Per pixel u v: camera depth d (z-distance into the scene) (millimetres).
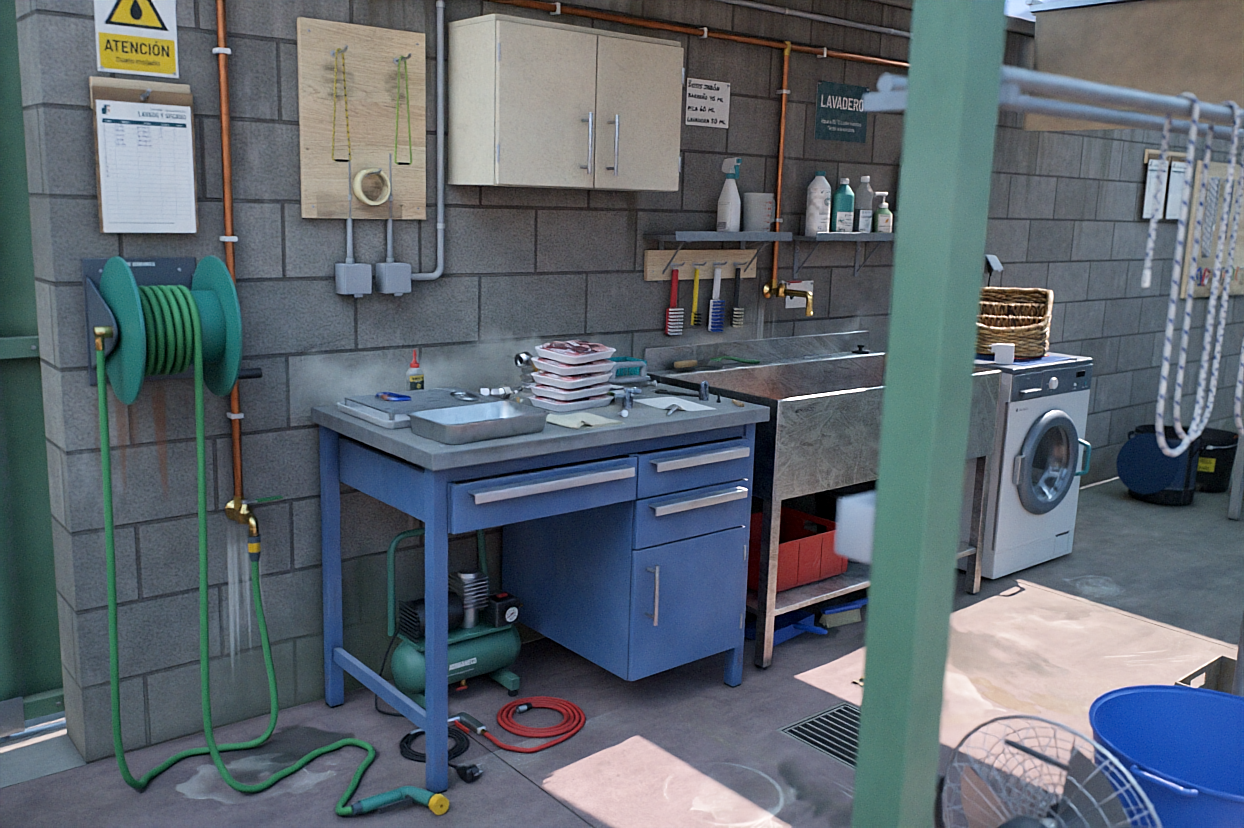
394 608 3081
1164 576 4421
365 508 3124
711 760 2853
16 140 2671
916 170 1339
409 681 3015
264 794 2629
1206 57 4156
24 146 2684
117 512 2691
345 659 2990
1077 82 1573
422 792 2594
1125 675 3457
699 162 3717
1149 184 5684
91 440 2625
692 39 3609
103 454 2449
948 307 1334
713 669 3411
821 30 3989
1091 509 5395
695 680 3328
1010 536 4307
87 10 2470
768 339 4062
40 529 2850
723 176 3798
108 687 2746
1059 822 1996
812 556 3622
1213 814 2151
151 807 2560
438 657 2584
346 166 2901
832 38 4033
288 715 3029
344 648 3154
